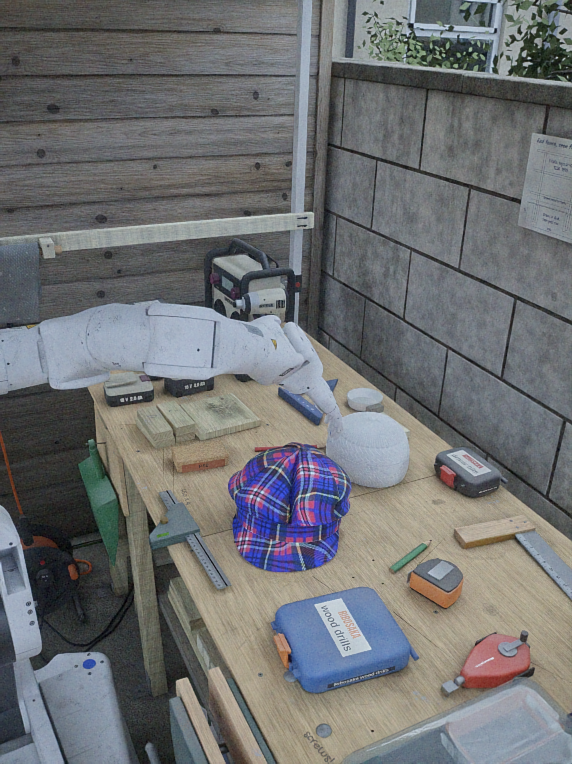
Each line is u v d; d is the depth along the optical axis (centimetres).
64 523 255.7
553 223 156.7
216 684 100.0
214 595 115.9
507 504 141.1
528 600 116.8
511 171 167.6
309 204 245.6
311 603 109.2
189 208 227.7
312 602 109.4
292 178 216.6
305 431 164.8
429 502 141.0
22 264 181.5
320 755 90.2
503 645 103.7
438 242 197.7
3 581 112.0
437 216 196.1
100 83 200.9
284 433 163.7
